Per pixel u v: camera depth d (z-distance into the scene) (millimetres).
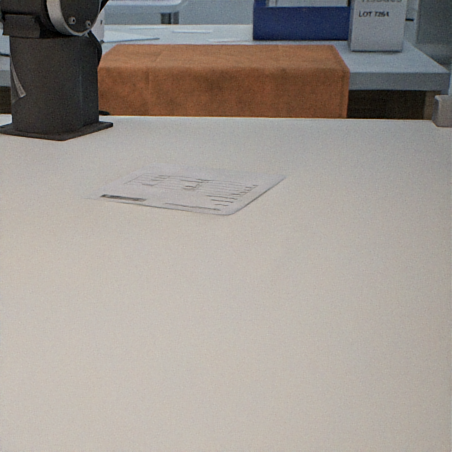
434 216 623
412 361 411
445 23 4767
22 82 877
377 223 610
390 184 706
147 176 737
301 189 695
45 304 481
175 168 761
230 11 5382
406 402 375
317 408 371
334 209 643
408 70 1436
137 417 366
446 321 453
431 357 415
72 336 442
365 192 684
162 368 408
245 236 587
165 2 3561
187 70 1475
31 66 866
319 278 513
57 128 887
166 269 530
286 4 5320
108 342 435
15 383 395
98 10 872
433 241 572
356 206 649
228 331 445
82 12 853
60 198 679
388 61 1543
